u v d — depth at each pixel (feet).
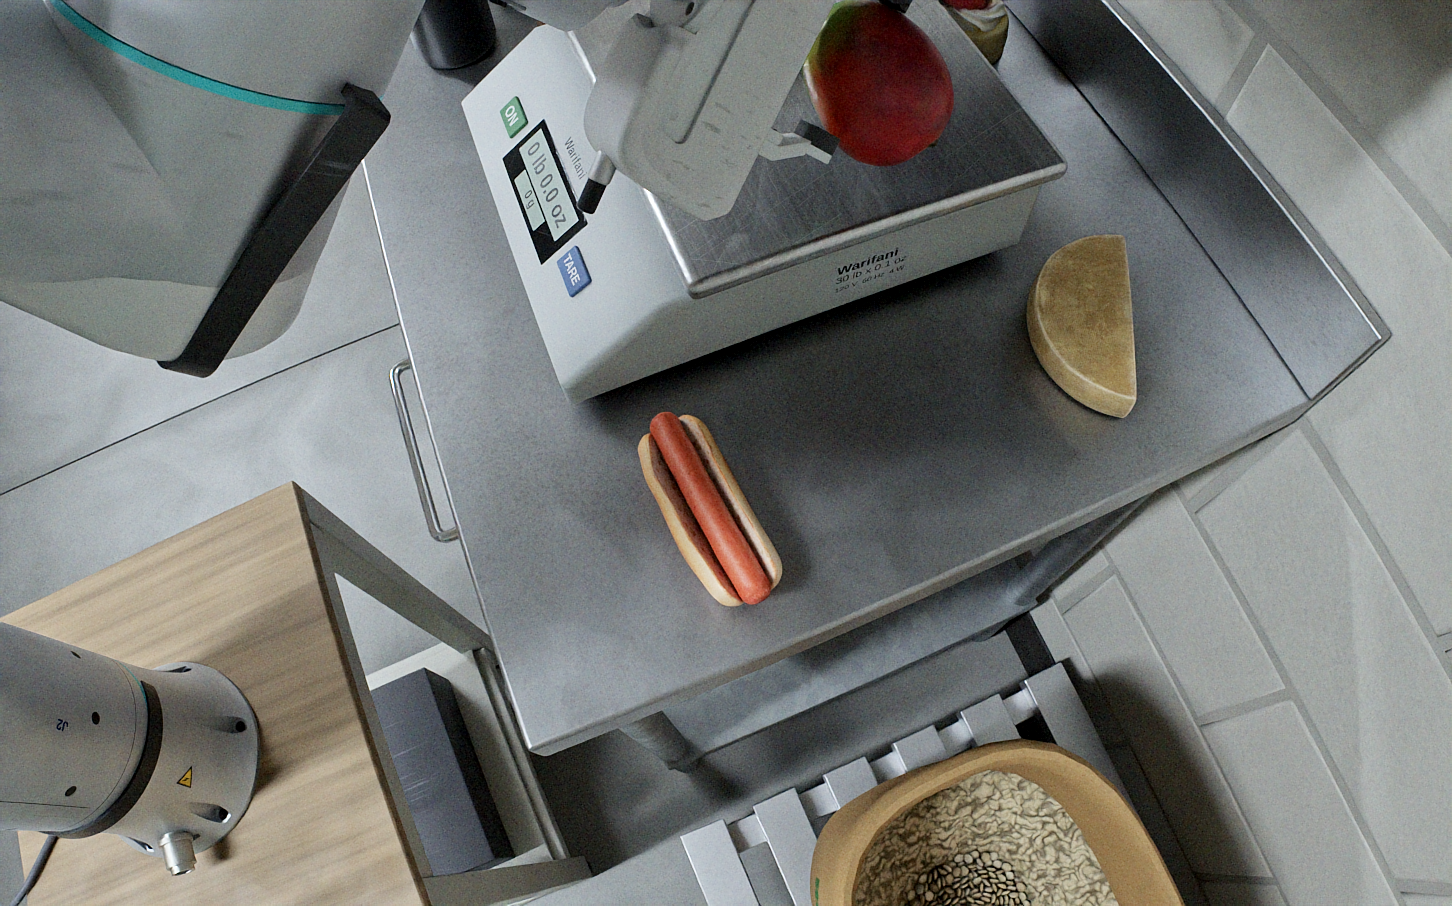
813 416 1.861
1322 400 1.926
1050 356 1.840
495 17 2.390
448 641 3.752
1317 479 2.032
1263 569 2.366
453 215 2.086
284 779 2.039
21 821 1.409
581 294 1.751
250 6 0.595
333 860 1.963
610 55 1.242
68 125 0.582
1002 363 1.913
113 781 1.578
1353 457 1.885
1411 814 2.012
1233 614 2.585
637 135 1.178
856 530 1.760
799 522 1.767
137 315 0.718
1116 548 3.179
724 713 3.550
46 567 4.615
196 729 1.882
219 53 0.607
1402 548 1.813
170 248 0.691
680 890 3.997
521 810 3.690
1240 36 1.730
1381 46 1.409
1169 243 2.055
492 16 2.393
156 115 0.618
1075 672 3.924
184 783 1.812
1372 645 2.006
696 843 3.490
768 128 1.302
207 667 2.132
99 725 1.535
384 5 0.678
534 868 3.046
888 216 1.630
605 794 4.180
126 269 0.684
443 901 2.055
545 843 3.635
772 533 1.757
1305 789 2.456
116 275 0.688
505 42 2.343
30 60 0.562
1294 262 1.770
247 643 2.180
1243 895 3.020
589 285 1.744
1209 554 2.614
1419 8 1.305
